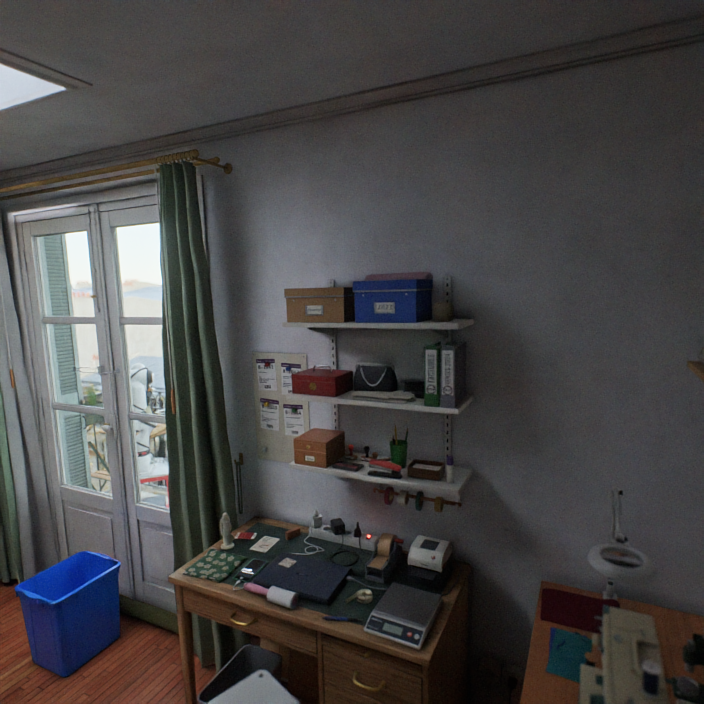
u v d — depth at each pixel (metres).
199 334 2.139
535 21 1.384
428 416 1.960
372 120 1.898
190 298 2.104
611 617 1.187
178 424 2.233
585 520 1.750
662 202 1.524
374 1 1.265
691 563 1.621
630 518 1.684
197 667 2.424
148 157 2.427
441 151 1.799
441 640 1.604
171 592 2.798
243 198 2.211
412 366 1.961
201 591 1.834
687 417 1.571
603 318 1.639
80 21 1.320
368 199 1.949
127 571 2.906
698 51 1.436
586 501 1.740
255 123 2.110
